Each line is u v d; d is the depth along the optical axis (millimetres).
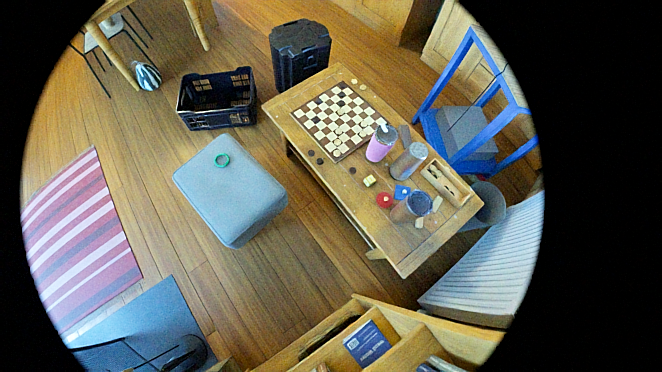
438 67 1611
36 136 1785
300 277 1239
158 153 1572
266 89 1688
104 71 1928
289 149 1402
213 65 1821
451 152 1213
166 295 1248
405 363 435
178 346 1079
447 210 884
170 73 1836
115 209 1450
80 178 1557
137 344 1165
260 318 1185
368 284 1201
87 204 1479
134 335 1182
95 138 1677
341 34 1848
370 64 1709
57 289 1290
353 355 713
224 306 1216
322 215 1343
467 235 1238
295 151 1338
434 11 1591
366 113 1047
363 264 1237
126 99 1785
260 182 1049
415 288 1175
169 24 2099
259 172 1071
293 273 1249
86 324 1215
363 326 741
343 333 760
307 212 1356
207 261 1303
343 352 739
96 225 1421
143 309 1229
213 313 1207
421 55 1719
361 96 1082
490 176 1277
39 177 1613
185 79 1538
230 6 2109
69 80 1991
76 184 1543
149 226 1398
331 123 1041
